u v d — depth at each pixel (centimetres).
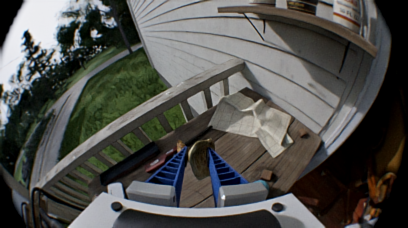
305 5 13.6
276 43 35.9
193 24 72.7
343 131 23.8
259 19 35.9
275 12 17.9
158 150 43.9
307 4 13.1
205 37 71.4
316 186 70.6
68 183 36.6
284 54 36.2
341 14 7.5
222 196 5.8
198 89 51.5
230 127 46.9
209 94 59.1
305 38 25.5
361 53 10.4
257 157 36.9
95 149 38.5
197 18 65.9
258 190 5.8
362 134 72.0
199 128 49.9
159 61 235.9
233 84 74.1
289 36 30.1
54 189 31.7
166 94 49.3
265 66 46.5
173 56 145.0
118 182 38.2
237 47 54.6
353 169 56.8
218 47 66.4
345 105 22.0
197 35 77.4
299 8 15.2
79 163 36.0
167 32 119.1
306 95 35.8
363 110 14.6
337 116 26.2
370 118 74.0
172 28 102.1
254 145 40.0
